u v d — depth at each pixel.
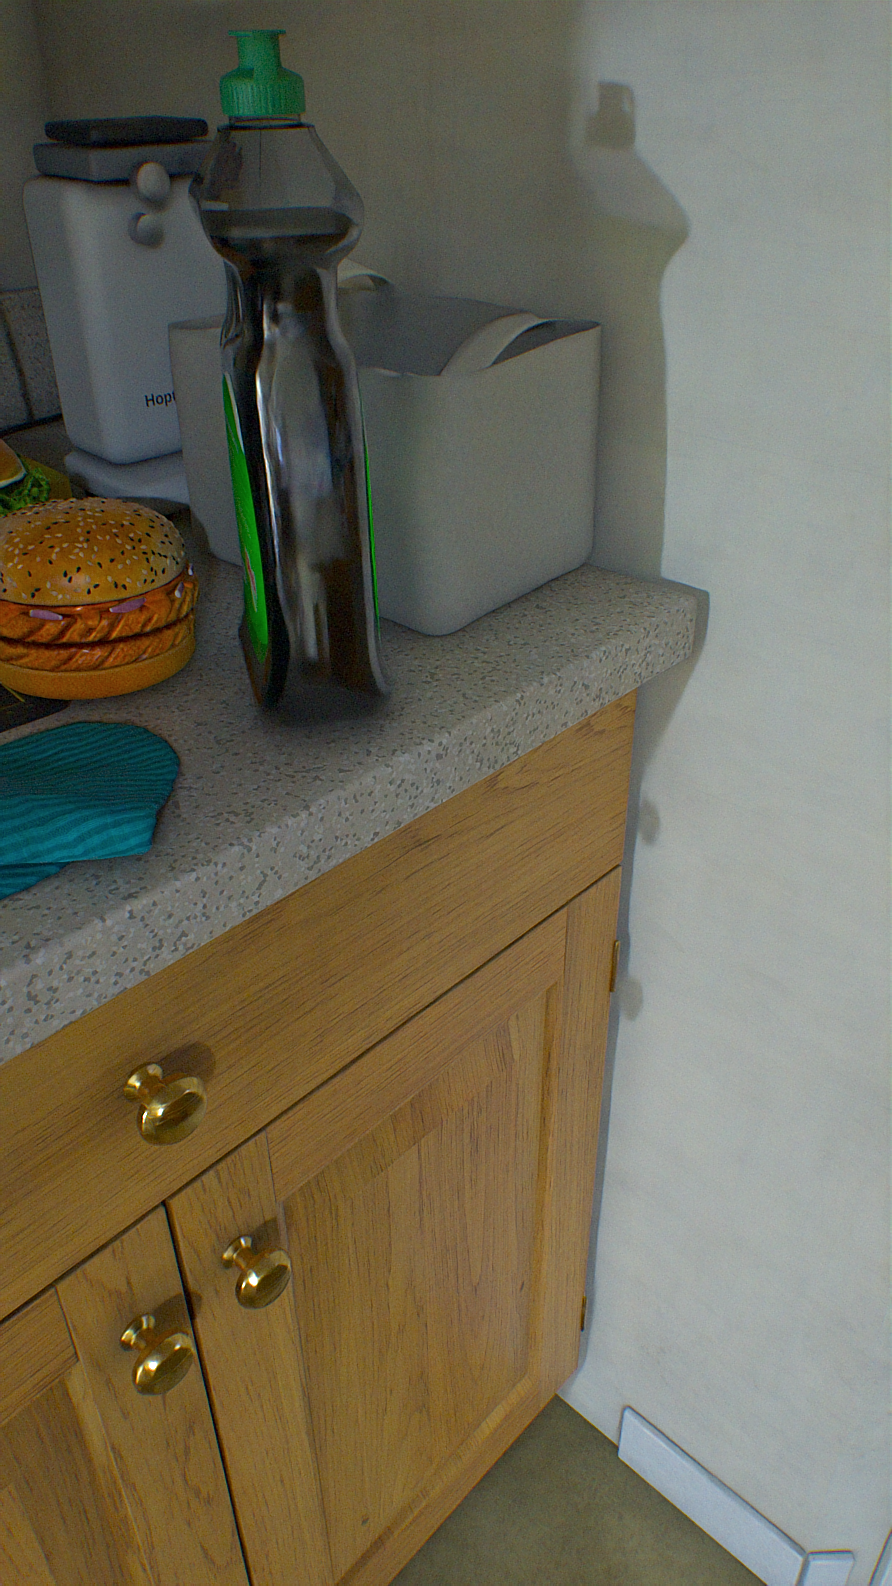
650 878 0.803
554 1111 0.865
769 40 0.528
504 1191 0.853
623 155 0.600
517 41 0.615
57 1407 0.577
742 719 0.694
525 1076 0.815
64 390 0.774
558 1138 0.886
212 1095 0.563
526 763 0.658
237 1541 0.749
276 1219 0.644
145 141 0.713
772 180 0.553
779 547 0.630
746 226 0.570
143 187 0.679
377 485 0.588
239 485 0.499
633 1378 1.091
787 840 0.707
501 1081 0.784
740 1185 0.870
